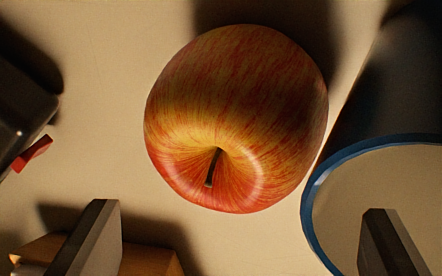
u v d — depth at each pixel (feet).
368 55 0.747
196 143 0.778
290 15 0.855
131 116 1.115
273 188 0.772
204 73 0.759
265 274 1.263
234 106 0.734
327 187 0.678
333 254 0.677
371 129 0.554
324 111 0.823
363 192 0.753
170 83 0.778
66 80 1.121
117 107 1.114
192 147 0.790
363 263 0.557
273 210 1.128
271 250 1.205
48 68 1.120
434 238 0.741
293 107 0.758
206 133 0.747
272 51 0.788
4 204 1.495
